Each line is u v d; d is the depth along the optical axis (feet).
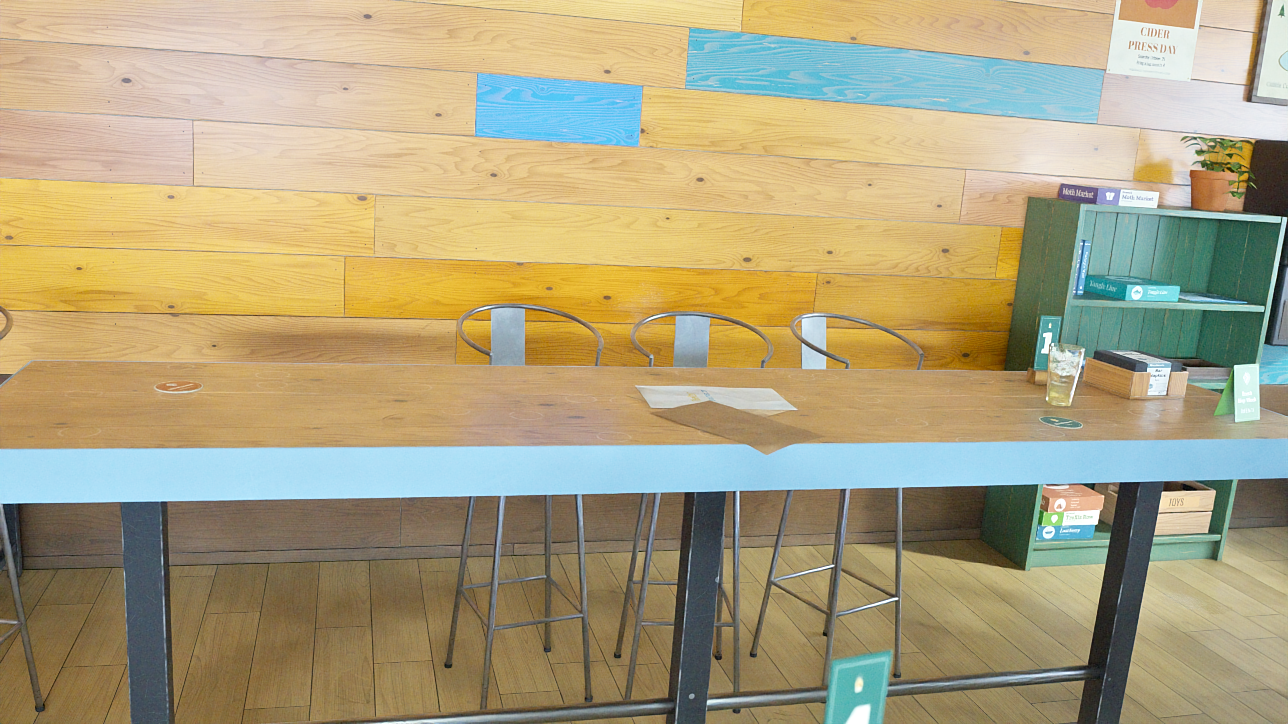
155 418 6.957
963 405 8.870
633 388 8.651
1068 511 14.674
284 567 13.090
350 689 10.460
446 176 12.684
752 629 12.355
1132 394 9.505
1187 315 15.708
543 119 12.814
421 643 11.477
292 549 13.207
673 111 13.181
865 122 13.832
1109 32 14.420
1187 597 14.078
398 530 13.487
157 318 12.227
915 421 8.251
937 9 13.738
